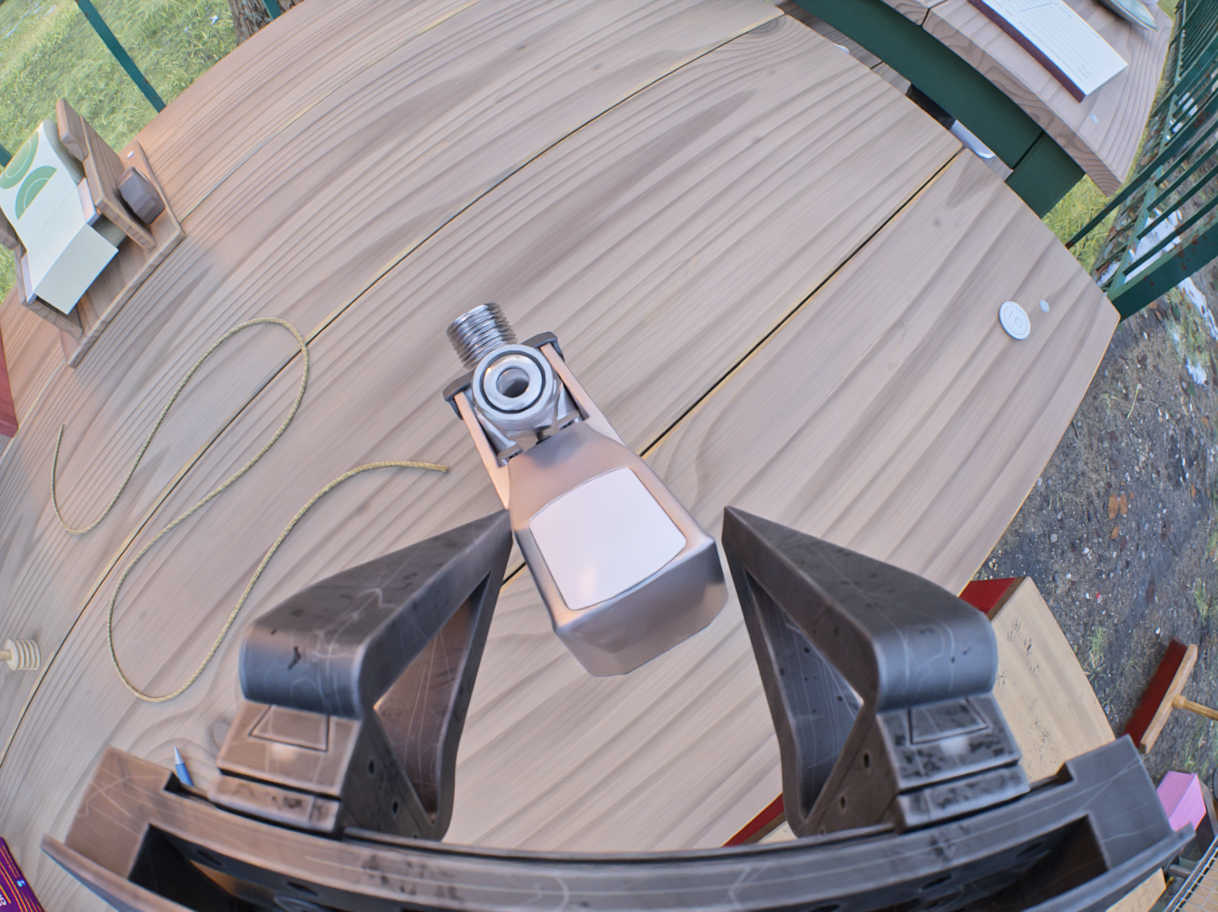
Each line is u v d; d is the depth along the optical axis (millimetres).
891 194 297
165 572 254
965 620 71
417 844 58
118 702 237
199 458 271
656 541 127
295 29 338
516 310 281
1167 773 923
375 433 269
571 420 196
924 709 68
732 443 267
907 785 58
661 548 125
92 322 275
